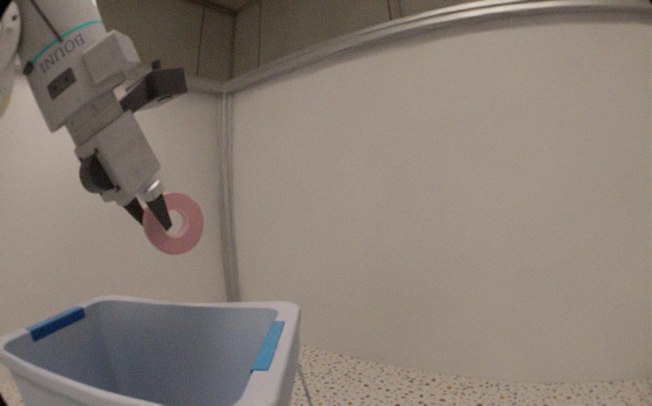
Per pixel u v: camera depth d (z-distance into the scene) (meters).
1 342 0.189
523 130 0.663
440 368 0.796
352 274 0.949
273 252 1.126
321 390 0.766
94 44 0.207
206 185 1.185
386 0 1.548
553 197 0.630
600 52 0.517
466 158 0.750
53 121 0.218
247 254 1.206
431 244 0.811
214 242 1.207
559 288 0.621
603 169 0.551
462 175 0.758
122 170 0.272
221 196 1.222
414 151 0.827
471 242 0.751
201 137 1.166
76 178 0.780
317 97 0.995
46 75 0.194
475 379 0.730
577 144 0.587
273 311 0.411
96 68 0.216
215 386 0.408
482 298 0.735
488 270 0.727
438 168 0.793
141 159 0.293
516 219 0.685
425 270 0.822
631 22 0.440
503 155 0.696
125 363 0.407
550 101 0.616
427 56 0.786
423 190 0.818
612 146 0.532
